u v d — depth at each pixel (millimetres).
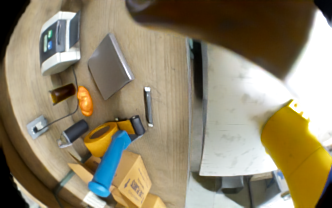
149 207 486
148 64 219
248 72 164
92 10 181
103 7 174
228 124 220
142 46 205
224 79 185
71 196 304
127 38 204
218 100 206
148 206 493
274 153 143
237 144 234
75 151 472
